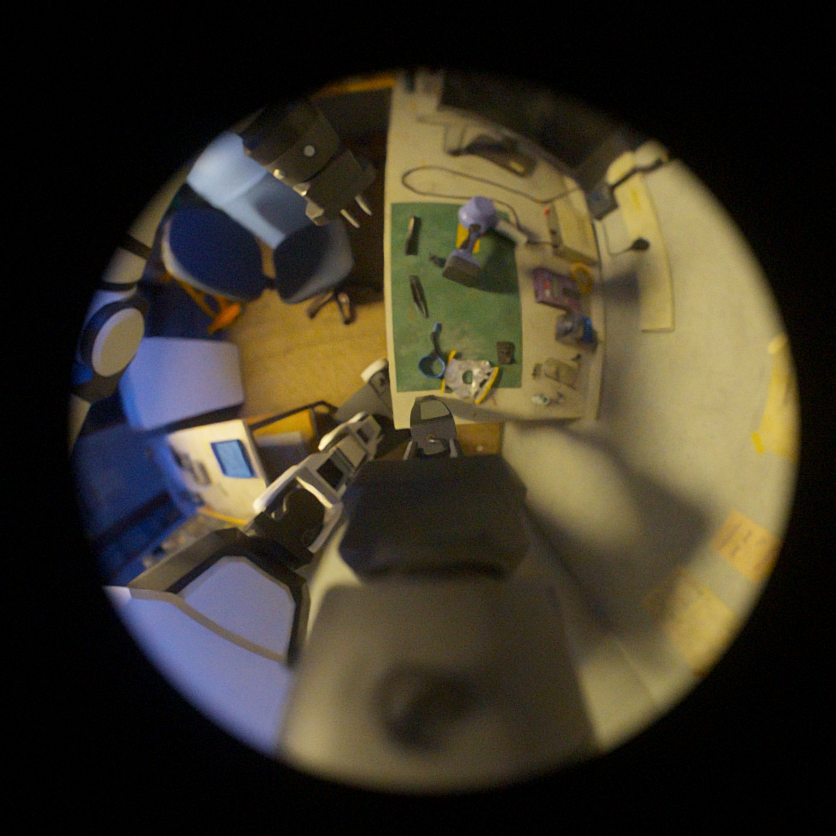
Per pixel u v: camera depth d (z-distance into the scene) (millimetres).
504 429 1271
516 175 200
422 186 229
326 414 1181
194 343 491
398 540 56
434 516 69
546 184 208
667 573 154
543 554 654
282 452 1025
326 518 368
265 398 1075
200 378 590
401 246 302
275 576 143
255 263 355
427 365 414
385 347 1075
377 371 966
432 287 349
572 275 331
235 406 1047
